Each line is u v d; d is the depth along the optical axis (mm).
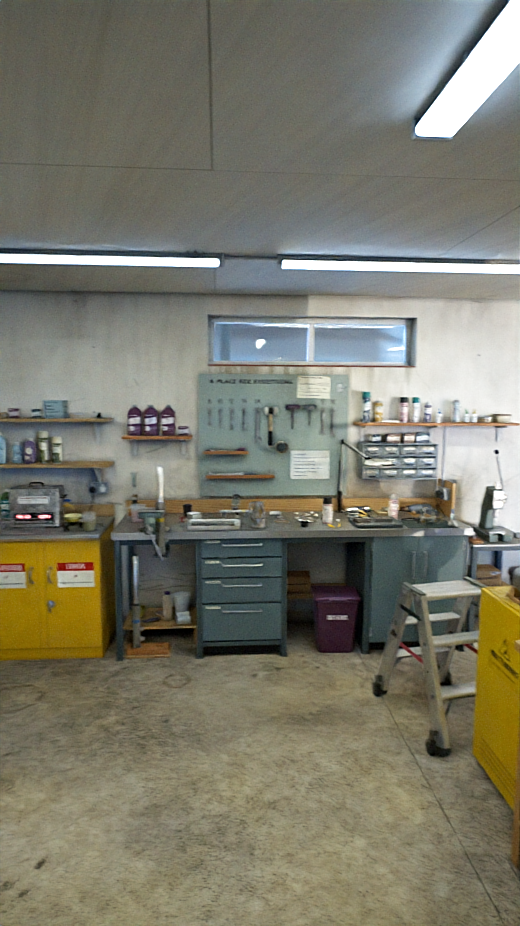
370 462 3931
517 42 1129
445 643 3020
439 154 1787
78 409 4334
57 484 4389
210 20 1151
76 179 2014
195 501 4450
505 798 2547
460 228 2586
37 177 1997
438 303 4439
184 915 2028
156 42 1224
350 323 4527
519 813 2206
